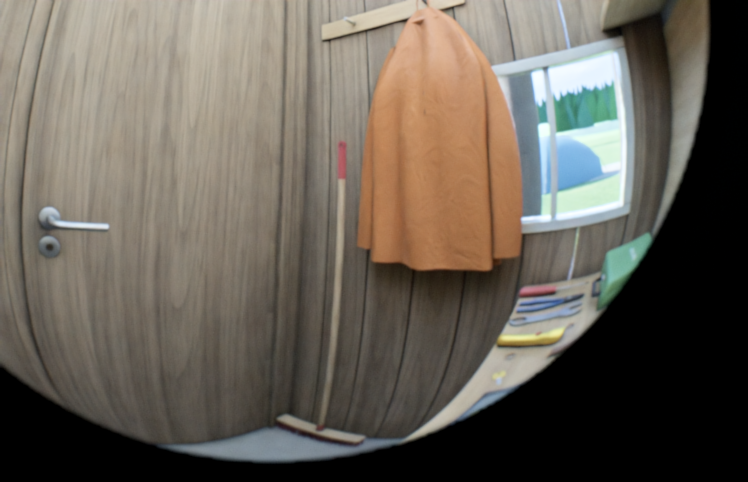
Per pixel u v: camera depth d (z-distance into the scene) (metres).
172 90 0.932
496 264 0.618
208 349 0.749
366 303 0.870
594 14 0.666
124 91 0.832
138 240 0.743
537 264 0.578
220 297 0.843
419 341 0.697
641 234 0.341
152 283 0.726
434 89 0.839
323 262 1.033
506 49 0.836
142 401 0.523
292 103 1.247
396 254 0.790
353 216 1.020
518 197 0.633
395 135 0.912
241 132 1.065
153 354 0.637
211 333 0.778
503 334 0.351
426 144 0.818
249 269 0.943
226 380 0.734
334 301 0.862
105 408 0.419
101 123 0.768
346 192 1.068
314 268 1.048
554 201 0.624
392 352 0.732
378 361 0.743
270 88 1.198
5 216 0.534
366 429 0.569
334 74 1.251
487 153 0.718
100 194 0.715
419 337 0.705
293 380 0.886
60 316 0.527
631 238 0.373
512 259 0.636
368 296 0.877
